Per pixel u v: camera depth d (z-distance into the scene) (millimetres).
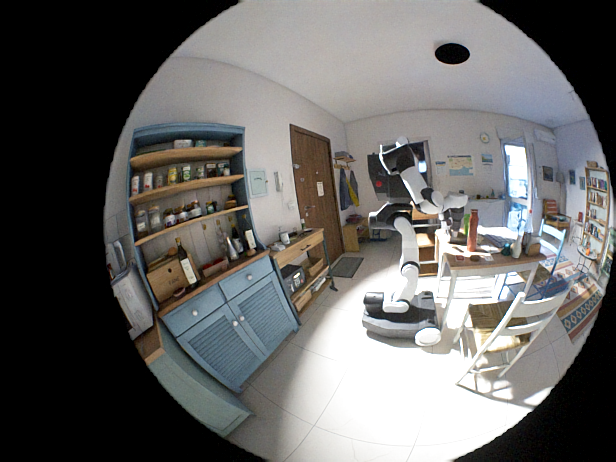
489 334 499
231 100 797
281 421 301
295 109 1665
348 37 717
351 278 2138
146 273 228
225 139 849
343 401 552
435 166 2815
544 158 1631
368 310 1224
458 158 2597
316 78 1385
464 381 503
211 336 472
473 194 2678
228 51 365
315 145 2181
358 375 771
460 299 1344
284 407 433
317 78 1390
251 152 1175
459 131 2416
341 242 2962
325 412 453
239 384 464
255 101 1059
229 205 843
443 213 1022
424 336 917
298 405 479
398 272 2133
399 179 850
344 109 2469
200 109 543
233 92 776
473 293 1361
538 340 396
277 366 796
